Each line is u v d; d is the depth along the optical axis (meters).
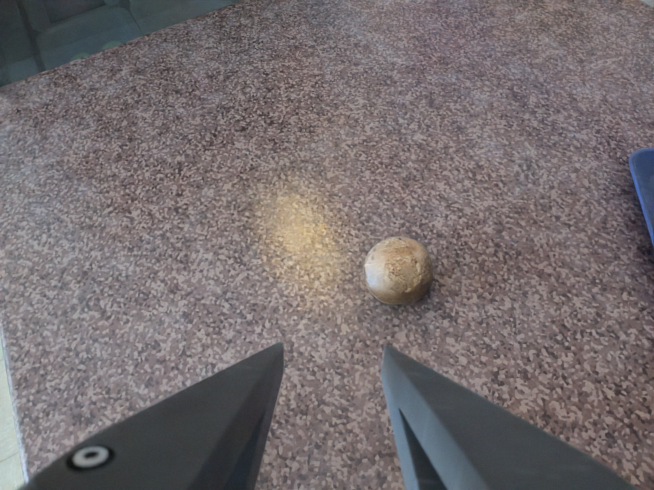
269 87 0.454
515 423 0.076
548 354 0.291
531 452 0.067
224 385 0.088
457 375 0.288
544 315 0.305
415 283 0.297
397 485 0.257
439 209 0.359
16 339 0.322
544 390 0.279
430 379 0.095
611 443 0.261
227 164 0.401
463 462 0.067
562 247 0.333
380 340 0.304
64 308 0.333
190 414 0.075
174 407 0.077
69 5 0.967
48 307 0.335
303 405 0.284
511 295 0.315
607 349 0.290
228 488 0.088
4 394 1.305
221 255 0.349
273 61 0.477
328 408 0.282
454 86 0.436
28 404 0.296
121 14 0.860
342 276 0.332
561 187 0.362
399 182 0.376
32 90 0.478
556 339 0.296
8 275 0.353
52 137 0.436
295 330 0.312
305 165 0.394
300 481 0.261
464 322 0.306
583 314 0.304
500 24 0.485
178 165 0.404
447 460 0.073
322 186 0.380
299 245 0.349
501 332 0.301
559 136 0.392
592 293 0.312
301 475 0.263
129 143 0.424
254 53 0.487
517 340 0.297
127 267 0.349
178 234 0.363
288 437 0.275
